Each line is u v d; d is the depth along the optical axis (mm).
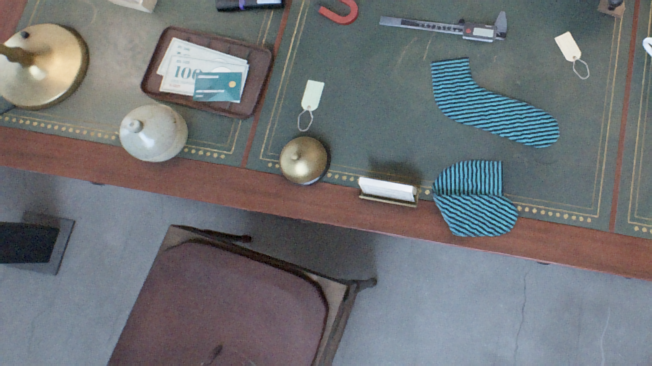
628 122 1075
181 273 1302
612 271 1006
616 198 1038
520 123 1068
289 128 1073
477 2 1139
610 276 1738
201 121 1077
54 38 1096
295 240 1767
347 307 1533
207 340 1262
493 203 1027
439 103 1078
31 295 1726
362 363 1676
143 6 1105
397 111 1081
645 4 1137
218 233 1544
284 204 1037
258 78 1094
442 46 1115
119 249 1761
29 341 1693
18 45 1091
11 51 1020
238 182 1047
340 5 1137
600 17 1130
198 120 1077
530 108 1076
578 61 1106
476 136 1069
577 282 1734
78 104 1086
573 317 1708
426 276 1739
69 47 1094
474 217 1022
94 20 1130
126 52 1113
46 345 1690
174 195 1041
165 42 1113
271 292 1291
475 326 1702
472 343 1690
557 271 1742
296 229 1775
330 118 1078
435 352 1684
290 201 1038
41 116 1080
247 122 1076
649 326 1701
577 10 1134
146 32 1123
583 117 1078
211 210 1791
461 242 1019
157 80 1093
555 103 1085
